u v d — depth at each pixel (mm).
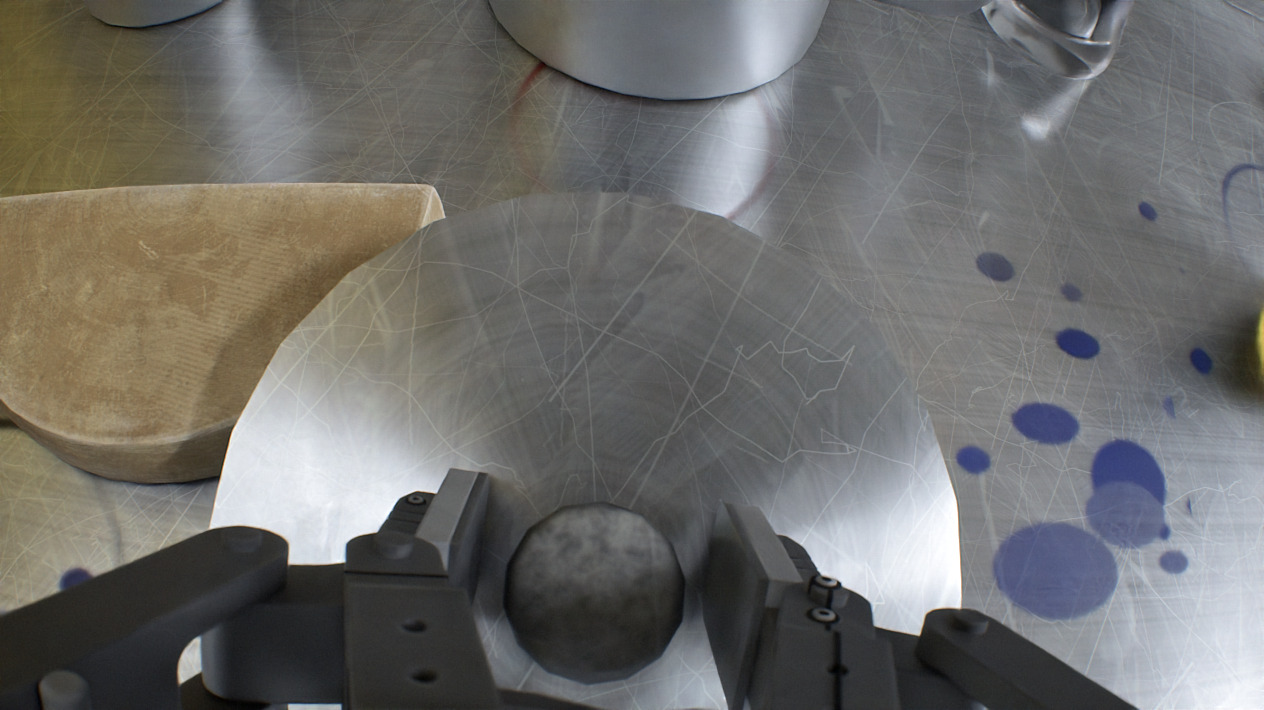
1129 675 199
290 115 251
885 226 257
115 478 188
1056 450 228
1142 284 261
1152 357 247
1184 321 256
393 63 265
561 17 248
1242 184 296
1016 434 229
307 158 244
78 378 176
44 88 248
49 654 65
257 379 181
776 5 241
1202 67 331
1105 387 240
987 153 278
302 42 266
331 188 204
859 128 274
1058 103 297
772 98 276
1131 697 196
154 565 89
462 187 245
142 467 179
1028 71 303
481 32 275
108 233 192
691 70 257
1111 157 287
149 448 173
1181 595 211
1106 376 242
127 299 185
